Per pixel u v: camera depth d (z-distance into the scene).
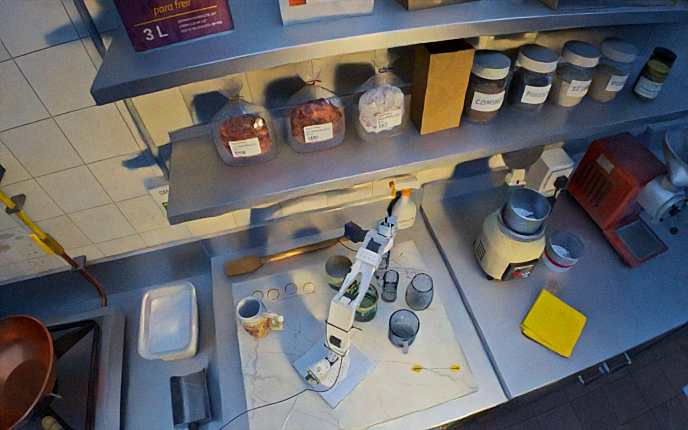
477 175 1.264
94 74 0.701
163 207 0.974
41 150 0.790
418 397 0.916
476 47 0.890
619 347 0.952
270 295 1.115
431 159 0.795
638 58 1.024
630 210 1.110
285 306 1.091
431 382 0.937
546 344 0.969
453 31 0.569
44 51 0.634
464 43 0.730
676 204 0.959
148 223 1.071
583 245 1.073
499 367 0.949
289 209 1.187
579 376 1.157
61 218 0.962
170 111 0.819
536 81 0.815
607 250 1.153
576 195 1.254
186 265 1.239
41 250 1.032
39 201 0.897
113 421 0.942
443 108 0.806
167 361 1.110
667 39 1.003
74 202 0.934
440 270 1.177
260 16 0.603
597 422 1.577
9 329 0.932
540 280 1.102
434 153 0.805
